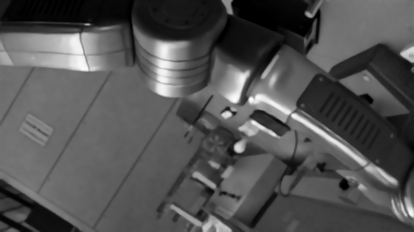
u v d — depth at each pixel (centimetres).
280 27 59.5
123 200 468.3
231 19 34.1
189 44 32.6
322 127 32.2
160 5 33.5
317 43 68.9
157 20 33.1
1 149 465.7
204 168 457.3
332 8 53.8
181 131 451.8
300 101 32.5
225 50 33.2
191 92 39.9
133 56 39.3
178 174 460.0
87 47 37.0
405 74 53.7
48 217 527.4
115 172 463.3
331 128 31.8
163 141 454.6
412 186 29.0
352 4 49.8
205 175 458.6
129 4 35.2
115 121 453.7
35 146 463.1
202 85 39.6
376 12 48.6
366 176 33.2
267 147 186.3
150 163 459.5
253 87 34.0
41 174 468.2
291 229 154.4
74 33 35.3
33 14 35.7
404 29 48.7
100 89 448.6
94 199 469.9
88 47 37.0
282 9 58.9
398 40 50.8
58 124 457.5
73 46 37.0
